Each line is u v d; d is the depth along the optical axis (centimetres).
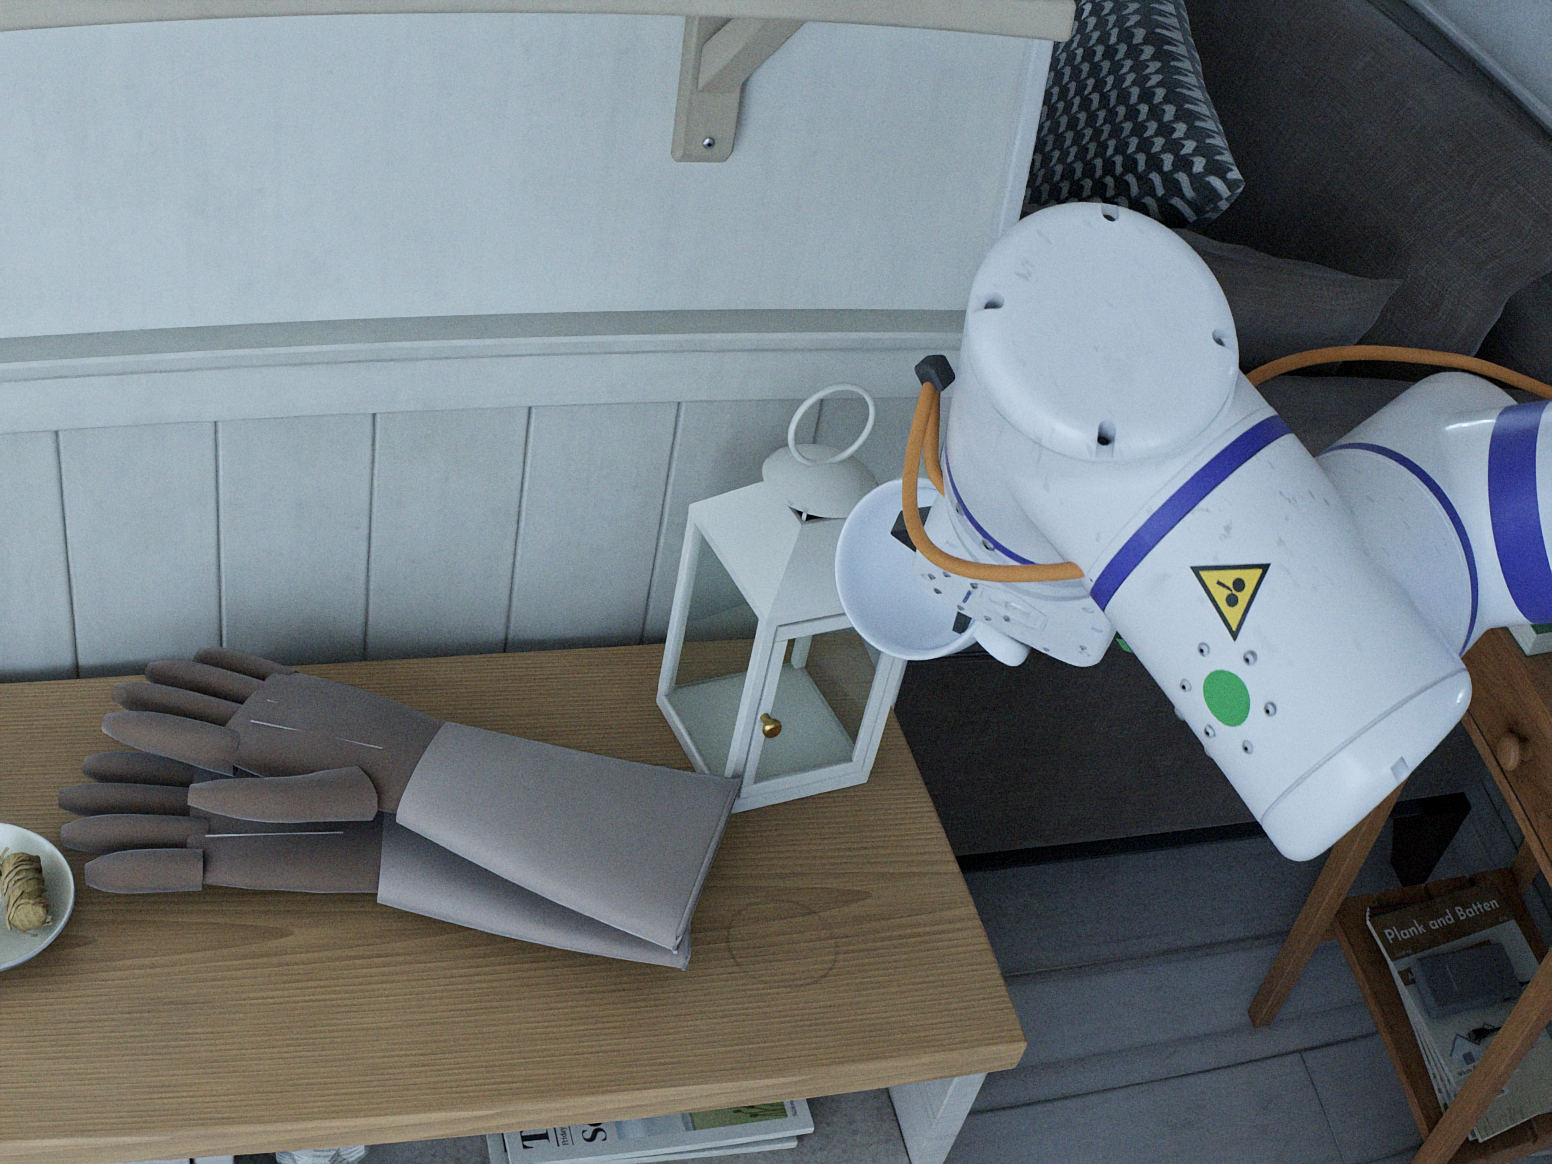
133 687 112.8
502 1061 101.1
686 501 120.0
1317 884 163.4
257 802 104.0
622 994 104.3
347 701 111.6
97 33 95.3
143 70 97.1
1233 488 56.7
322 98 99.3
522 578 123.2
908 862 111.3
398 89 99.3
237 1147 98.8
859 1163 111.8
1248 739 57.3
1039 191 161.0
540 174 103.8
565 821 104.3
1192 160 144.8
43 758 117.1
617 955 103.2
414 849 107.3
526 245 106.9
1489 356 155.0
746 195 105.7
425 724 110.7
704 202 105.8
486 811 104.7
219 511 117.4
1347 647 54.4
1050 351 58.7
